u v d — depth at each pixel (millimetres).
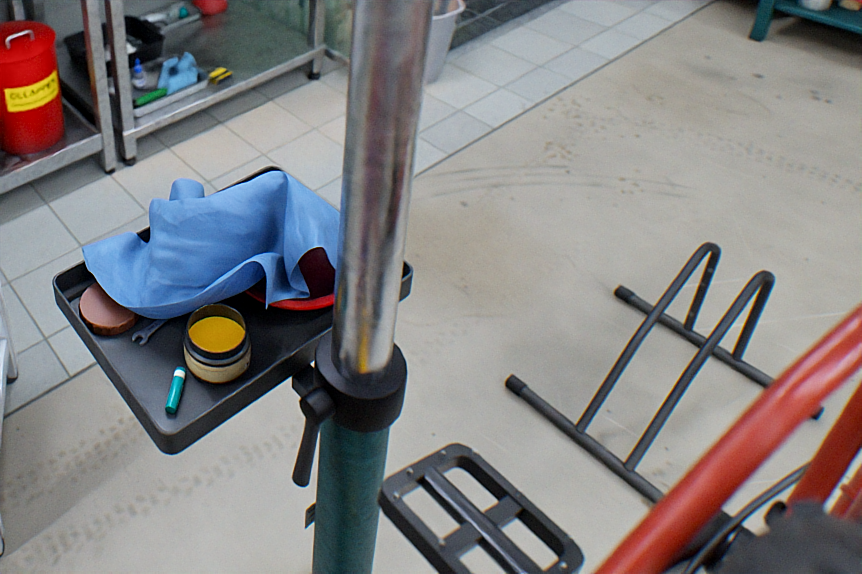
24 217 2014
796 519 240
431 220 1885
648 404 1419
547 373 1492
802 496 450
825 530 245
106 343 768
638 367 1487
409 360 1542
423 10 458
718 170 1961
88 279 841
